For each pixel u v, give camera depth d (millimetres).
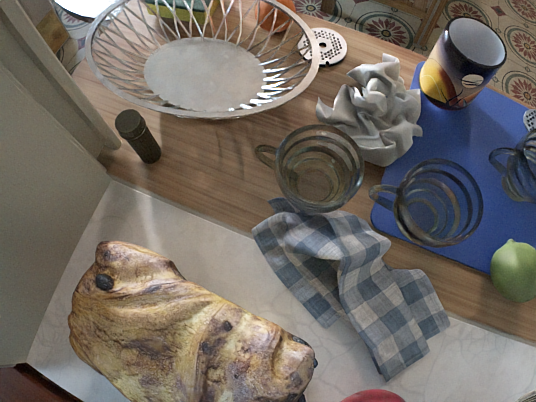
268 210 411
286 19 463
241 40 489
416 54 485
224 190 418
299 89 374
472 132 441
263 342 240
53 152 301
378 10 1682
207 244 395
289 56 480
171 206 409
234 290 380
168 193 417
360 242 360
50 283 362
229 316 248
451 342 361
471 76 364
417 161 427
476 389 344
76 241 389
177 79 454
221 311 247
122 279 256
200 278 384
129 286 252
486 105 455
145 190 418
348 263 341
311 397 346
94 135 402
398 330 352
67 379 345
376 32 1631
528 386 340
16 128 247
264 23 467
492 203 410
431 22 1451
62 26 1538
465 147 434
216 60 464
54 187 320
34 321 350
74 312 257
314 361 263
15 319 315
